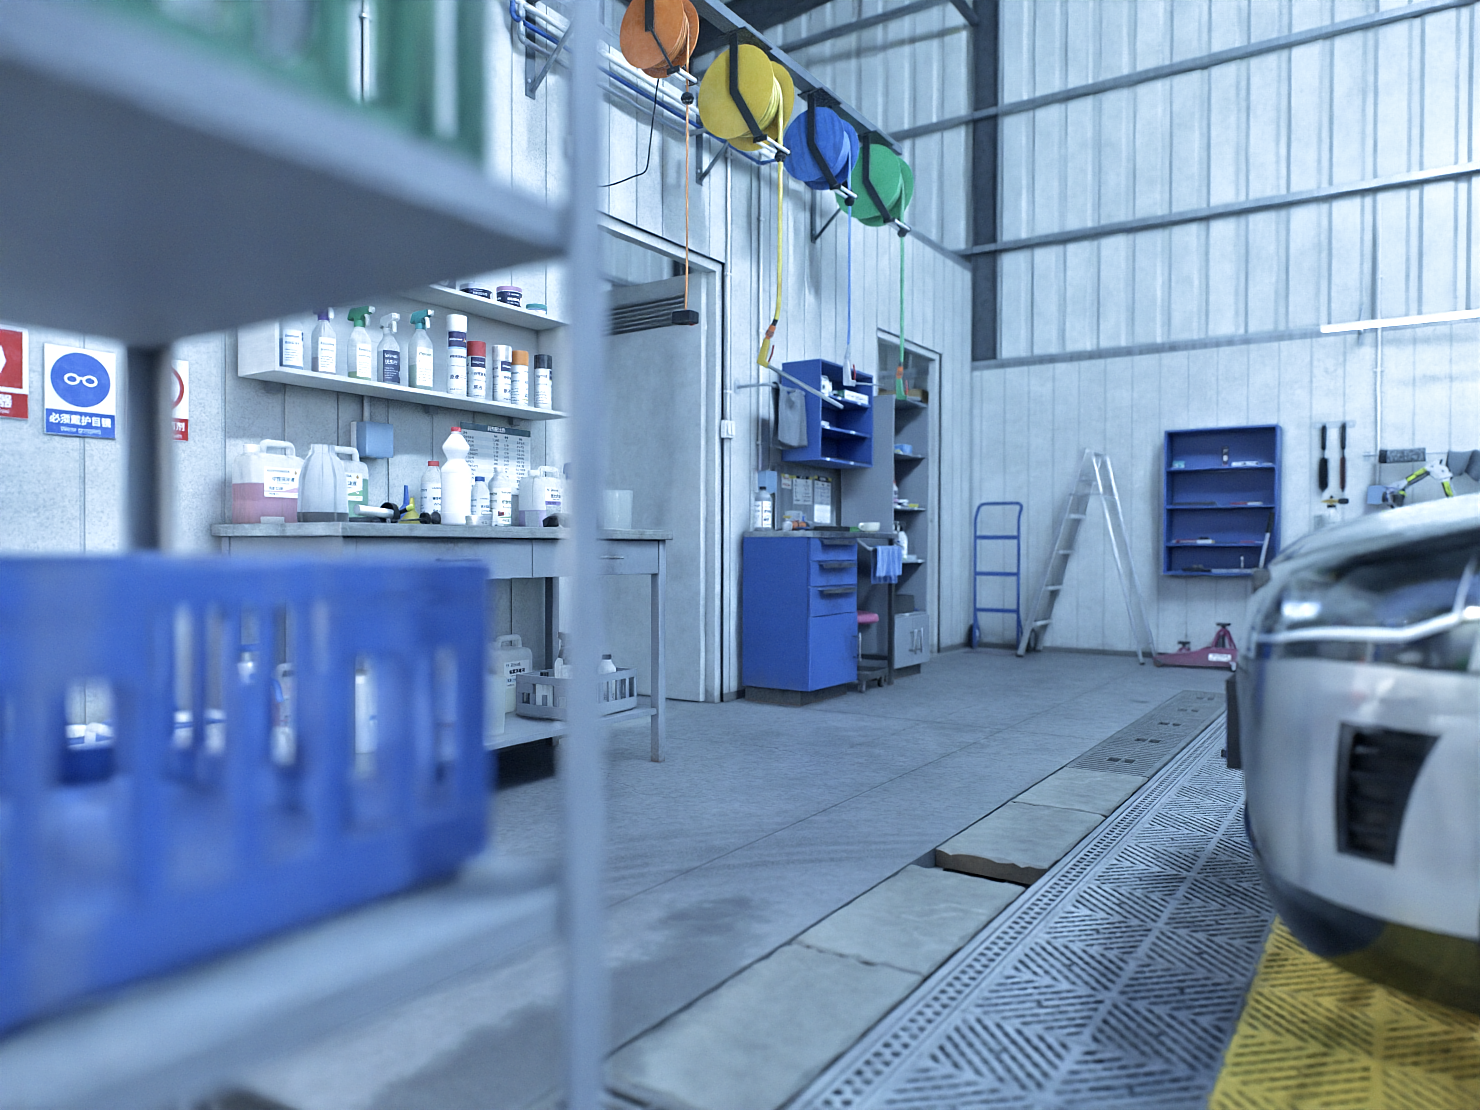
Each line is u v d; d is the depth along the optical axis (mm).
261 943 571
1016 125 7859
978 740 4145
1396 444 6420
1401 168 6462
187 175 530
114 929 489
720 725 4470
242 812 545
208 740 881
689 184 4854
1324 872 1425
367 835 616
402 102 632
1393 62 6481
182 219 602
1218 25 7052
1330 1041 1625
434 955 575
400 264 697
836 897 2283
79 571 474
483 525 3027
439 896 648
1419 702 1302
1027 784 3379
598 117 675
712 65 4346
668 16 3758
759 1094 1462
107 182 541
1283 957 1958
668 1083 1491
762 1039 1625
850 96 8666
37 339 2553
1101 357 7434
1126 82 7345
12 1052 448
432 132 652
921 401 6278
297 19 639
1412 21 6446
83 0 474
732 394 5180
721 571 5139
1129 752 3930
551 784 3354
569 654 656
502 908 627
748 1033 1645
